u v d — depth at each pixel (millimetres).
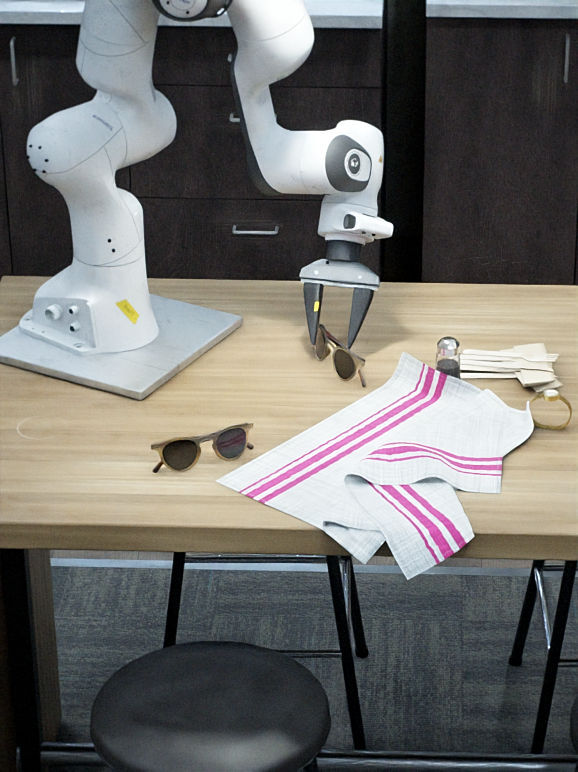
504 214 5561
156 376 3512
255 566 4786
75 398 3483
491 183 5522
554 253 5607
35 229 5554
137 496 3228
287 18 3297
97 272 3533
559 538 3145
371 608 4648
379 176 3563
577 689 4402
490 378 3540
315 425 3406
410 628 4584
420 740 4260
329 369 3566
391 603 4664
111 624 4597
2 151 5458
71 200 3470
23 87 5375
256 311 3746
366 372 3557
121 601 4670
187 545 3174
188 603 4664
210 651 3351
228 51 5311
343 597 4039
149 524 3163
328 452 3334
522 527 3155
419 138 6113
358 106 5365
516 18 5317
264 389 3508
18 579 3667
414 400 3473
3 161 5473
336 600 4035
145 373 3521
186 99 5373
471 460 3309
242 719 3205
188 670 3309
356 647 4489
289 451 3337
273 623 4600
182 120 5400
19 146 5449
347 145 3468
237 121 5357
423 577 4749
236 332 3679
